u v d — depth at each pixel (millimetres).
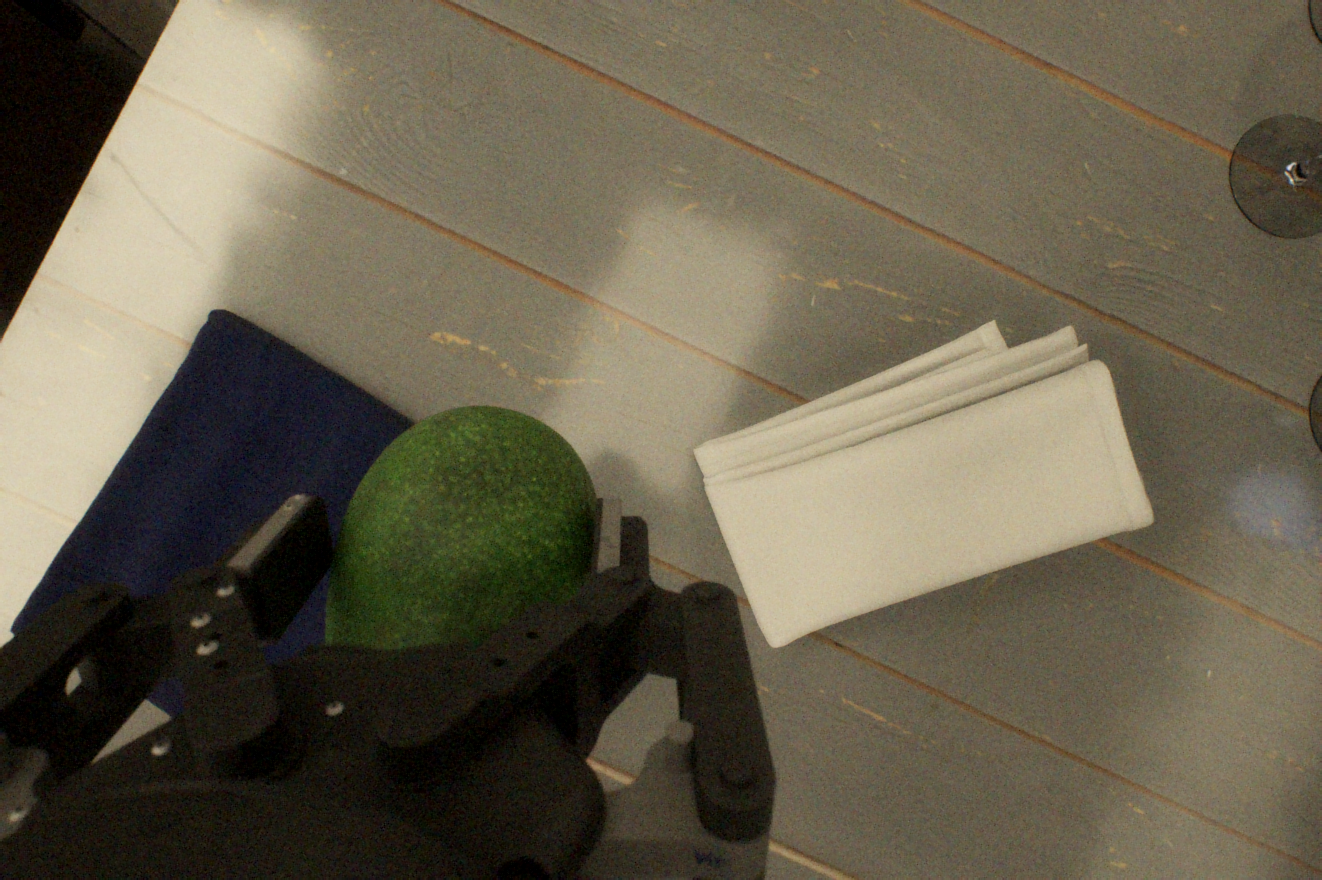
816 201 481
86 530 445
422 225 472
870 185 482
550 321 472
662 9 482
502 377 470
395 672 133
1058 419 408
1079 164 488
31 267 1207
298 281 468
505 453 189
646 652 160
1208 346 486
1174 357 485
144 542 448
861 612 439
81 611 144
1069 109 489
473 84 476
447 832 104
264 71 472
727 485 441
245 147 470
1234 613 480
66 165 1189
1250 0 495
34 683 127
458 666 126
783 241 479
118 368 463
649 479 471
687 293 476
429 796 109
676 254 477
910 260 482
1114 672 476
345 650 140
